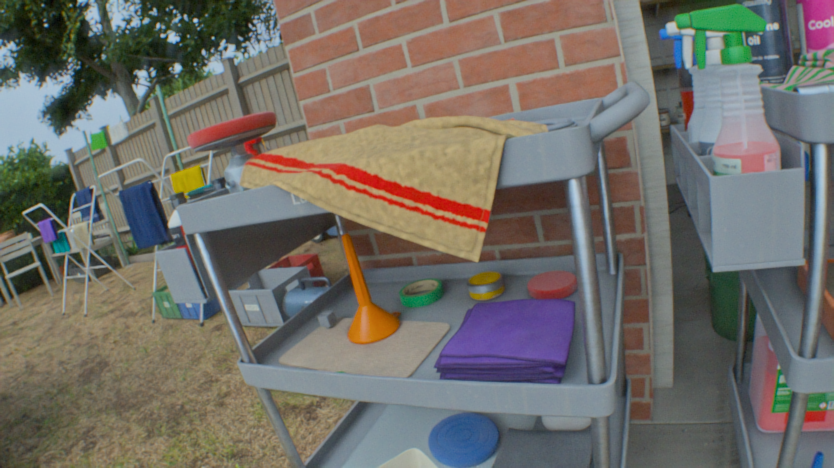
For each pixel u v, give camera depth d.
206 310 2.655
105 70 8.718
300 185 0.589
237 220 0.680
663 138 2.951
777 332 0.527
